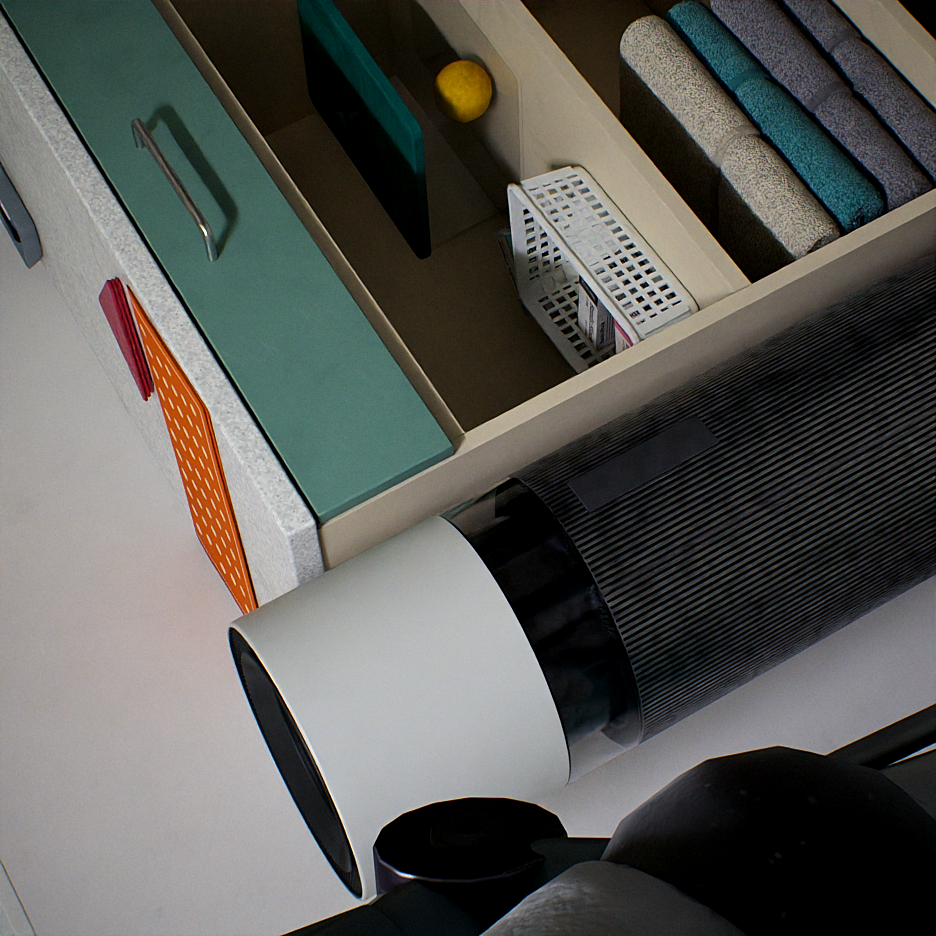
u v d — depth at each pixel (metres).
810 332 1.990
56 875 2.228
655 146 2.411
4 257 2.673
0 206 2.626
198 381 2.069
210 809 2.259
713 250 2.158
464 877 0.166
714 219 2.352
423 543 1.886
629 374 2.083
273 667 1.813
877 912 0.116
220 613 2.384
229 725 2.310
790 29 2.346
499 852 0.169
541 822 0.173
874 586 1.953
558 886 0.119
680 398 1.962
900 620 2.332
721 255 2.154
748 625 1.900
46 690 2.345
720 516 1.897
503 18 2.371
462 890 0.165
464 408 2.498
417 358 2.539
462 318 2.567
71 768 2.293
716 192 2.320
